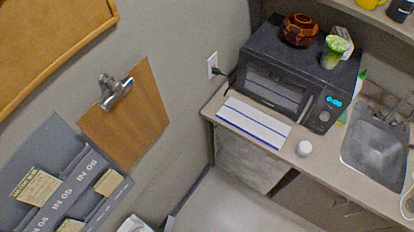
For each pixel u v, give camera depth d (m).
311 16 0.939
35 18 0.259
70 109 0.412
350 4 0.615
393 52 0.776
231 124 0.968
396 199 0.703
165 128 0.821
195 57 0.758
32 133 0.348
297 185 1.063
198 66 0.809
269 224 1.491
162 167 0.970
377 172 0.919
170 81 0.698
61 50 0.326
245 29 1.025
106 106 0.438
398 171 0.782
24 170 0.356
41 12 0.262
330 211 1.053
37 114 0.345
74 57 0.366
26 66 0.282
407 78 0.800
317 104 0.790
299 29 0.741
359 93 1.032
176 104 0.806
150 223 1.208
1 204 0.322
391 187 0.733
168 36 0.577
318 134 0.915
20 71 0.276
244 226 1.498
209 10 0.680
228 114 0.992
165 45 0.586
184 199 1.547
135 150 0.653
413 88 0.806
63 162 0.448
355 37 0.864
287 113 0.944
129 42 0.470
